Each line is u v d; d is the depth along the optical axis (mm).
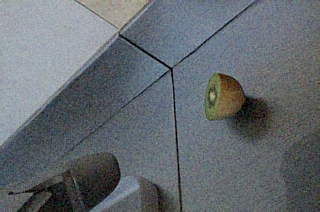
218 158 481
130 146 642
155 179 556
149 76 659
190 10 569
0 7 591
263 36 513
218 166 475
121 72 655
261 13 536
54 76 683
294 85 441
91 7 590
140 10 580
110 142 696
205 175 485
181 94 596
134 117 671
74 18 600
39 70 675
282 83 455
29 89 707
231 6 563
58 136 775
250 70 505
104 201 598
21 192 185
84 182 200
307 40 454
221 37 581
